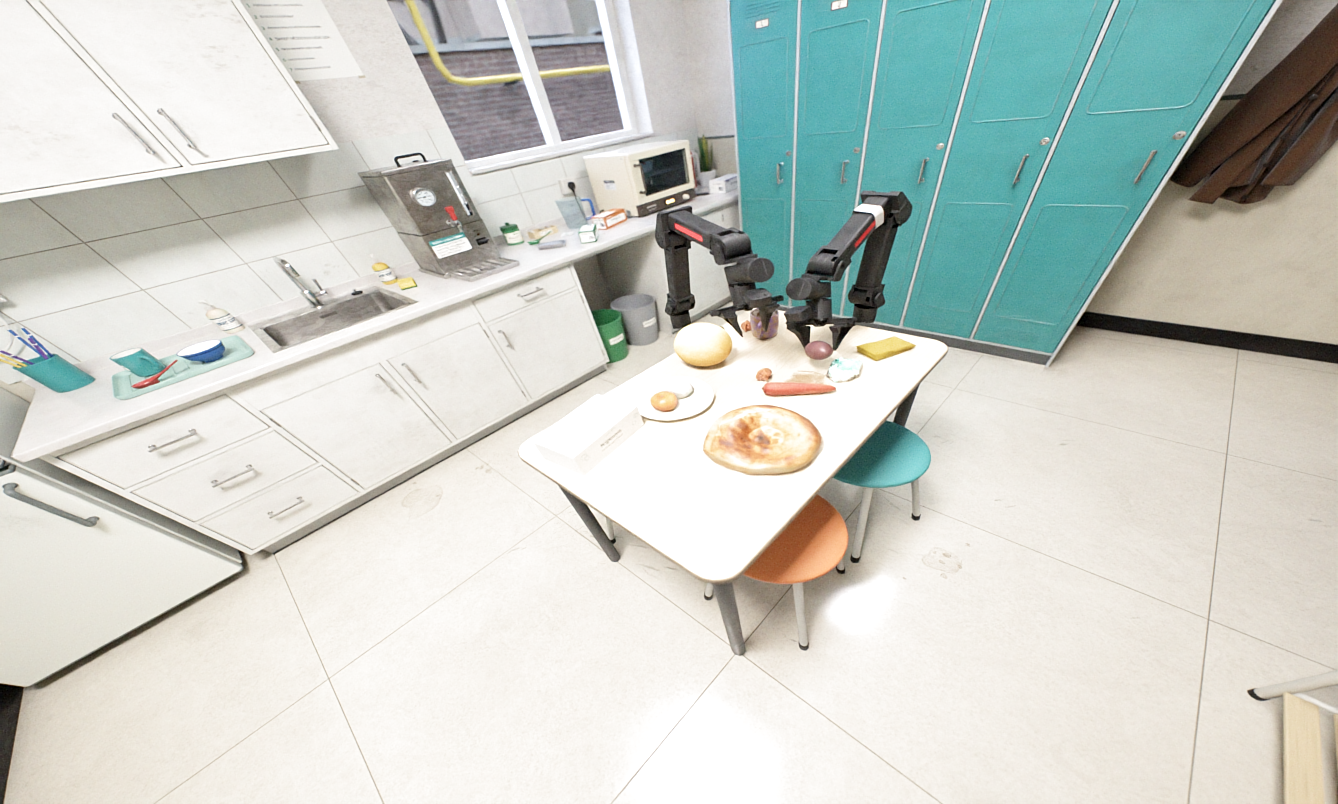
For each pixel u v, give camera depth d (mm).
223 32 1172
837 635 1169
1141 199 1452
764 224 2414
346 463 1662
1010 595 1195
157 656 1381
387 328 1555
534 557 1504
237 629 1424
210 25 1152
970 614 1168
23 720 1268
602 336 2394
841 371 1034
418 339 1646
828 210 2137
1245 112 1443
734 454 838
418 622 1360
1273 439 1506
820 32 1684
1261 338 1855
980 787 893
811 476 810
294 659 1313
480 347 1838
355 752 1091
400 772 1044
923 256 2005
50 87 1033
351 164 1715
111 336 1479
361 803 1005
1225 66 1185
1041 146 1515
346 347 1491
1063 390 1853
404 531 1682
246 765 1099
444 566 1522
